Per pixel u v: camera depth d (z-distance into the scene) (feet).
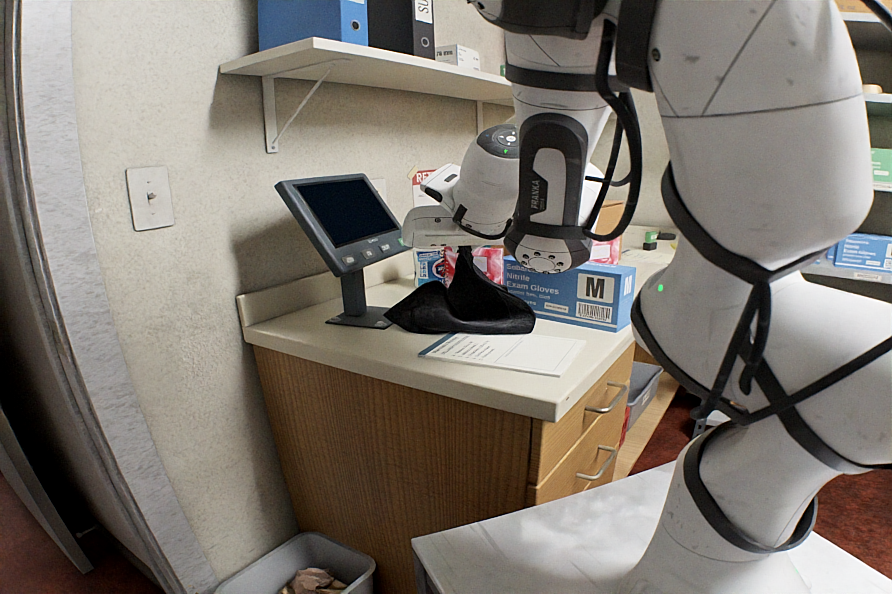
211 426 3.026
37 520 4.490
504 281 3.177
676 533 1.192
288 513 3.686
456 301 2.979
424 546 1.763
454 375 2.341
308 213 2.655
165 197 2.518
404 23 2.799
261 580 3.229
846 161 0.673
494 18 0.920
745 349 0.950
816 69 0.604
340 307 3.453
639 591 1.258
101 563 4.059
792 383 0.857
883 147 5.015
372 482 2.974
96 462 2.544
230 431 3.153
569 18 0.826
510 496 2.409
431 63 2.908
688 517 1.147
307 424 3.124
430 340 2.795
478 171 1.953
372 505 3.068
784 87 0.628
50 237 2.032
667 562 1.226
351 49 2.379
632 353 3.329
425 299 2.946
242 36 2.643
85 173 2.150
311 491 3.415
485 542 1.776
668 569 1.217
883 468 5.015
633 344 3.300
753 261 0.830
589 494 2.033
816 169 0.681
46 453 4.632
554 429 2.299
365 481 3.009
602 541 1.738
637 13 0.708
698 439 1.212
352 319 3.143
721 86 0.676
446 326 2.816
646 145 6.697
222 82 2.633
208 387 2.973
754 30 0.602
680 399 7.347
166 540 2.747
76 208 2.108
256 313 3.127
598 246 3.435
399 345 2.732
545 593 1.501
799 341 0.860
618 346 2.684
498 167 1.887
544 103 1.407
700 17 0.637
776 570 1.112
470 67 3.645
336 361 2.702
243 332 3.109
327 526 3.492
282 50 2.295
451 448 2.509
